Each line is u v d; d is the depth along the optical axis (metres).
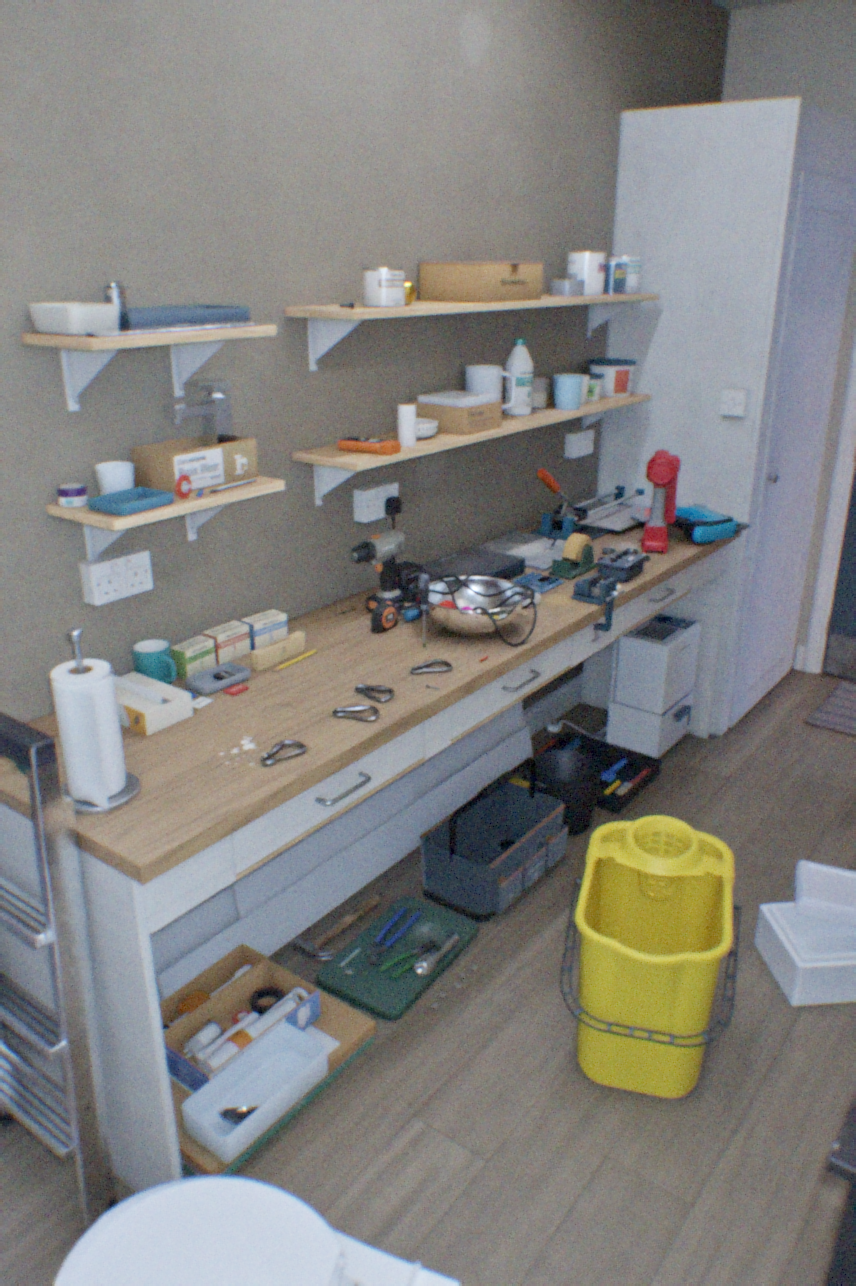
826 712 3.964
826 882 2.619
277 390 2.314
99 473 1.911
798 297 3.332
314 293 2.338
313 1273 1.331
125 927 1.601
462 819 2.925
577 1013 2.097
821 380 3.767
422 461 2.835
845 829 3.164
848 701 4.059
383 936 2.598
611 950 2.013
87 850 1.596
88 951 1.673
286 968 2.534
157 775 1.768
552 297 2.937
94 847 1.578
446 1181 1.950
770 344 3.225
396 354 2.633
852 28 3.541
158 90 1.881
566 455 3.500
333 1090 2.163
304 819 1.858
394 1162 1.990
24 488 1.849
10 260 1.726
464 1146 2.028
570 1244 1.825
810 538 4.171
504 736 3.462
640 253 3.392
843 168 3.422
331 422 2.489
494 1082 2.187
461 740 3.242
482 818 3.023
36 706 1.979
